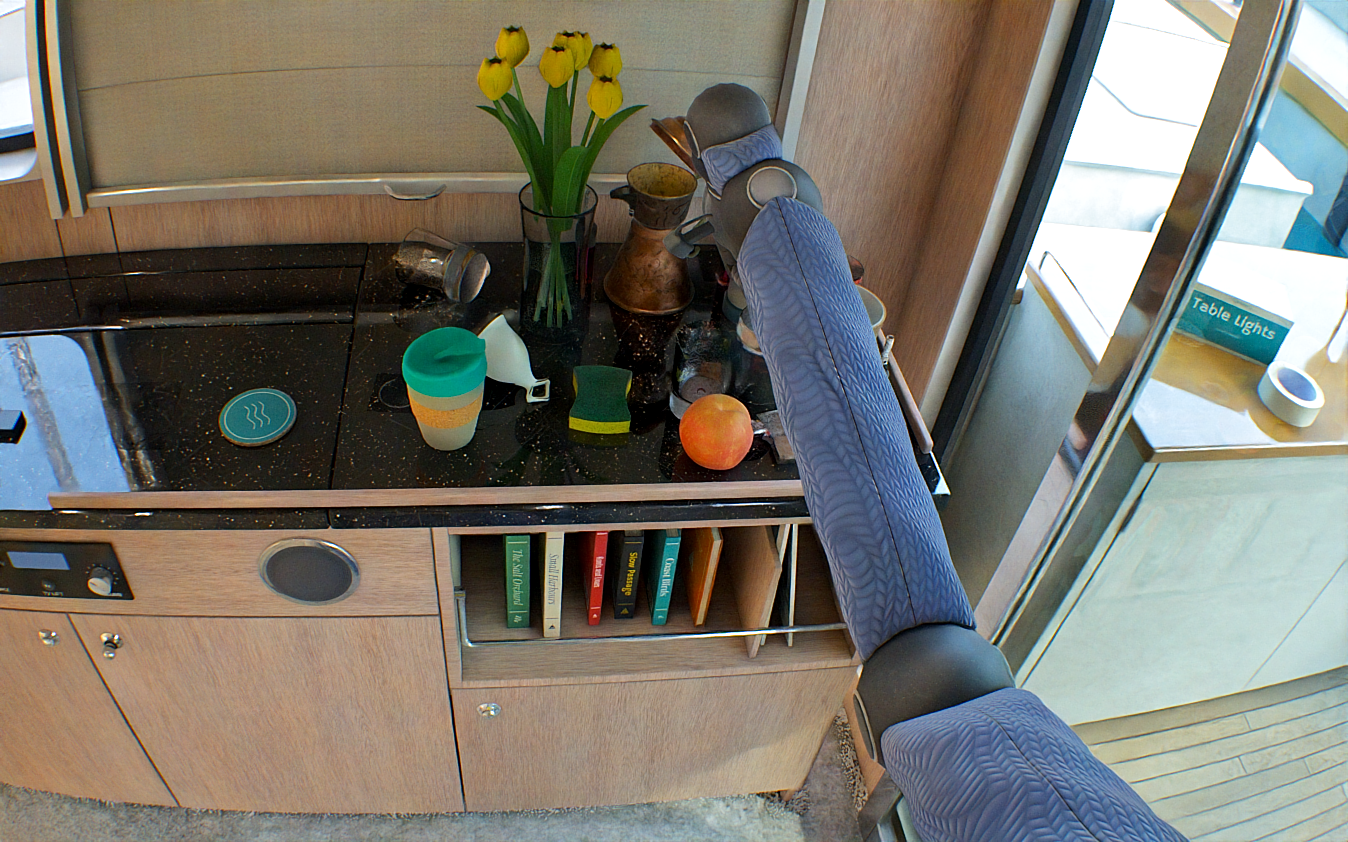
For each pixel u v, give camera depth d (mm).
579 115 1280
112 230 1277
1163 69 4044
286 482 1033
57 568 1023
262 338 1199
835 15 1252
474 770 1471
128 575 1058
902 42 1291
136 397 1093
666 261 1297
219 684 1231
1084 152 3690
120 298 1223
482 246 1399
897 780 598
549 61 994
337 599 1132
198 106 1162
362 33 1148
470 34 1177
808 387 748
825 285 772
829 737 1869
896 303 1614
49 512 948
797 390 756
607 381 1177
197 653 1178
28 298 1201
